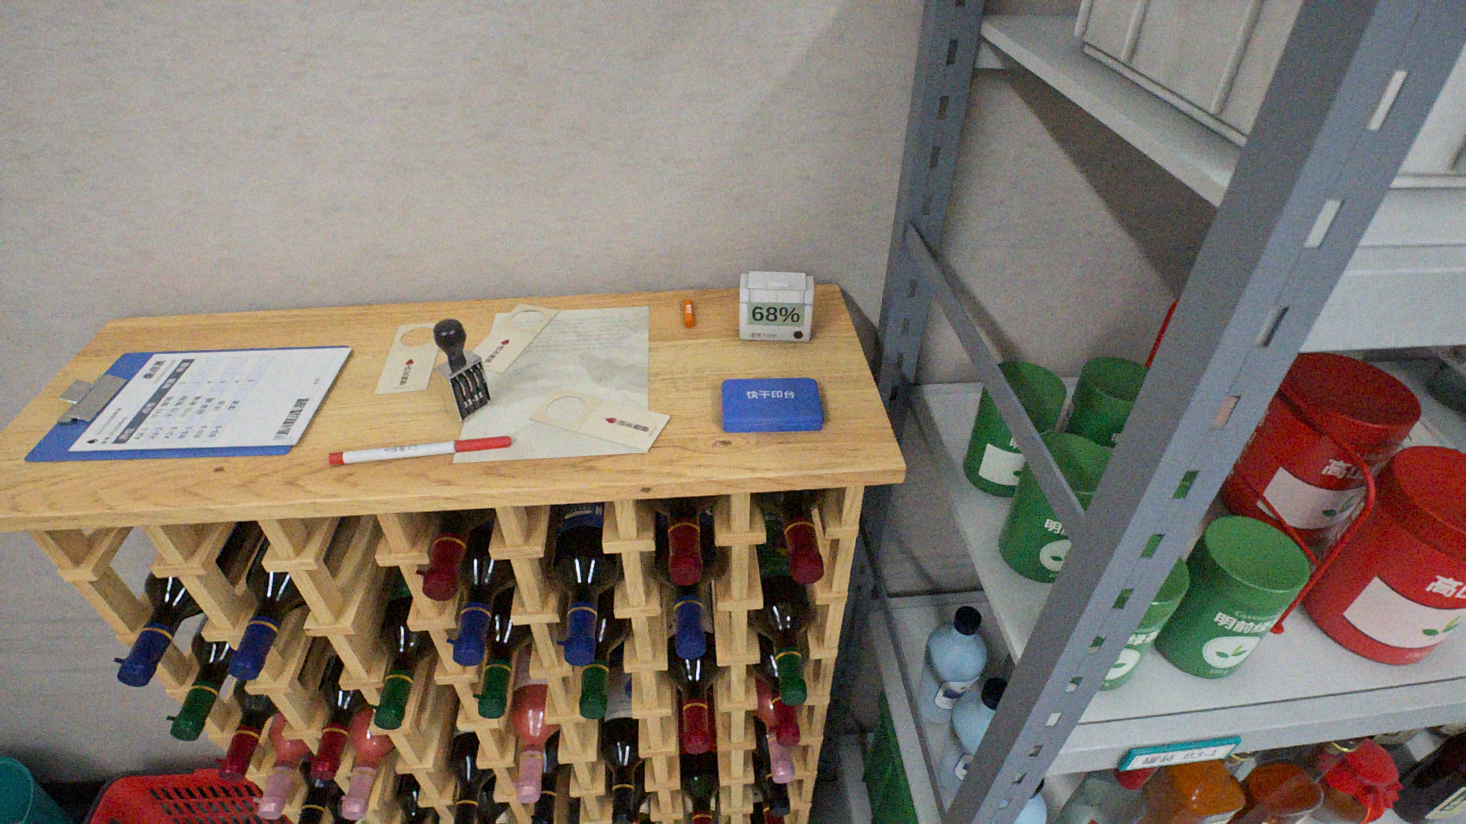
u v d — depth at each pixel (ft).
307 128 2.368
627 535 2.428
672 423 2.224
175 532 2.309
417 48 2.249
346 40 2.215
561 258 2.745
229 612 2.565
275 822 4.897
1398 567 1.955
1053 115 2.548
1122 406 2.425
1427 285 1.049
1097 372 2.539
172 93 2.259
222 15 2.137
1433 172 1.203
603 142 2.486
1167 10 1.522
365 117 2.364
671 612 3.324
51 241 2.521
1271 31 1.253
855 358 2.478
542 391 2.338
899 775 3.847
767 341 2.554
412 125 2.394
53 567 3.567
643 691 3.047
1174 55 1.512
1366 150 0.893
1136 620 1.536
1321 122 0.870
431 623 2.624
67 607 3.767
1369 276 1.030
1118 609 1.504
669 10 2.245
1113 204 2.785
